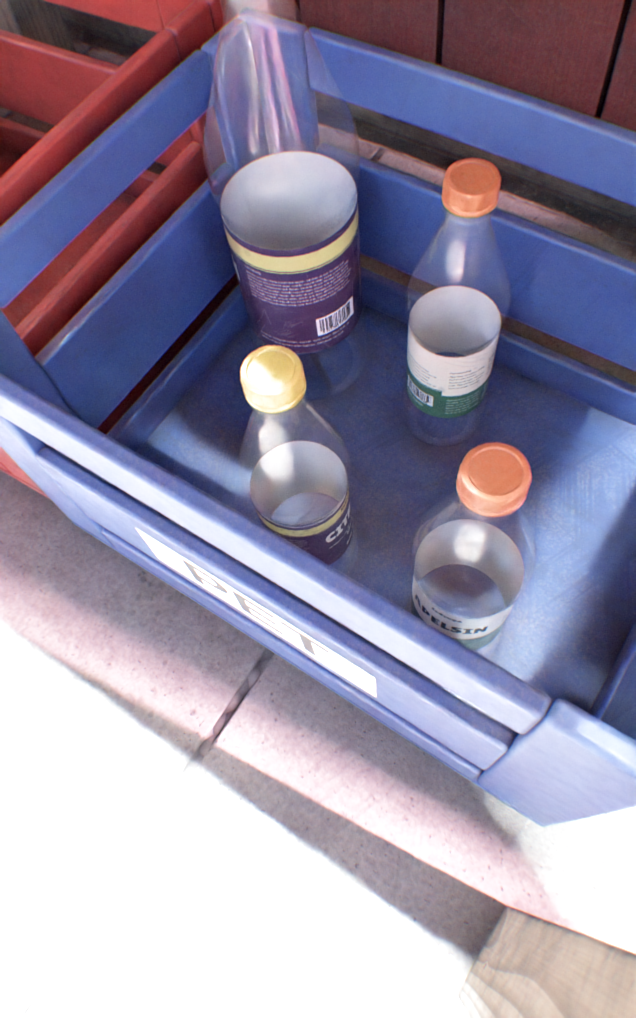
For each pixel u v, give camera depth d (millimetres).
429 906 445
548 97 593
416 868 455
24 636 541
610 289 470
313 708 502
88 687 520
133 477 319
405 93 437
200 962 441
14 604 552
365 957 436
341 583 286
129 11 513
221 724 504
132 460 318
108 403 526
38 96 656
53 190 397
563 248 465
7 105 694
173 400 595
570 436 564
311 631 372
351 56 437
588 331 510
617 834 454
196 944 445
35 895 463
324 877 457
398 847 461
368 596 283
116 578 555
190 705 510
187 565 423
